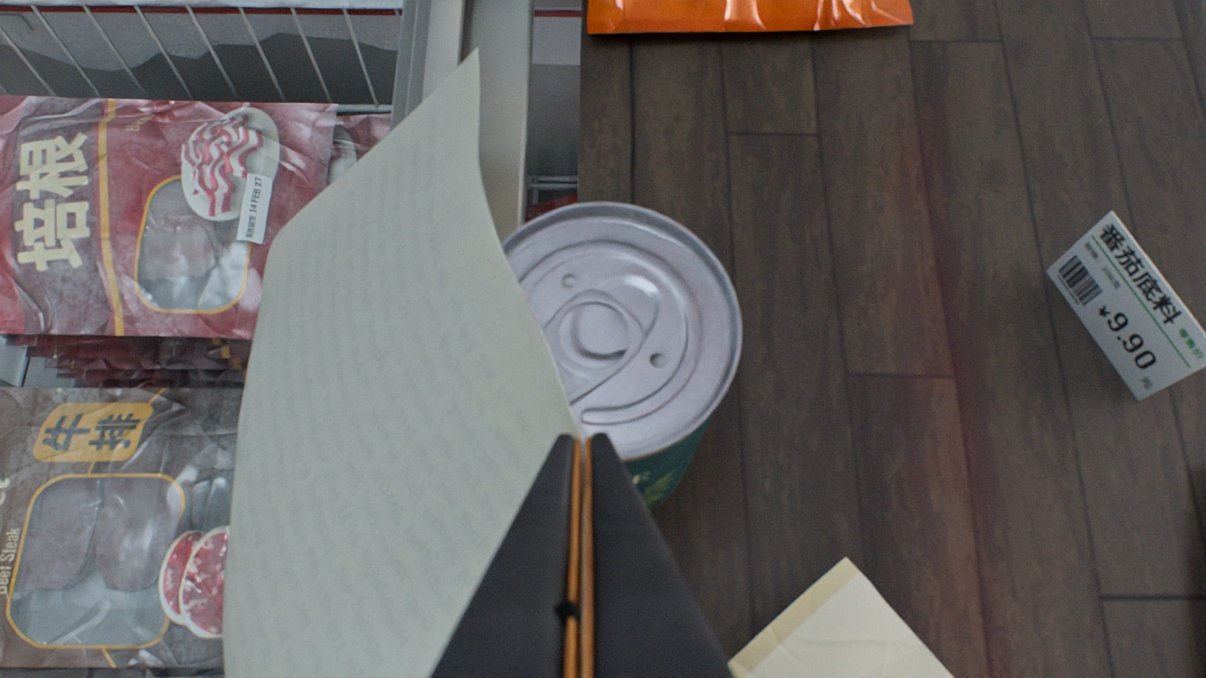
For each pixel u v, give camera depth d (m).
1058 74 0.368
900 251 0.339
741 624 0.291
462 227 0.224
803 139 0.356
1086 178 0.350
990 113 0.361
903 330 0.328
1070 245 0.340
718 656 0.113
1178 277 0.336
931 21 0.377
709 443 0.312
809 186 0.349
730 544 0.300
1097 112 0.361
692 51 0.371
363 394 0.240
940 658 0.288
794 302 0.331
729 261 0.337
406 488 0.227
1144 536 0.302
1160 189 0.349
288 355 0.276
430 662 0.219
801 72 0.368
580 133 0.357
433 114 0.294
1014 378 0.321
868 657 0.276
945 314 0.330
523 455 0.205
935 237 0.341
